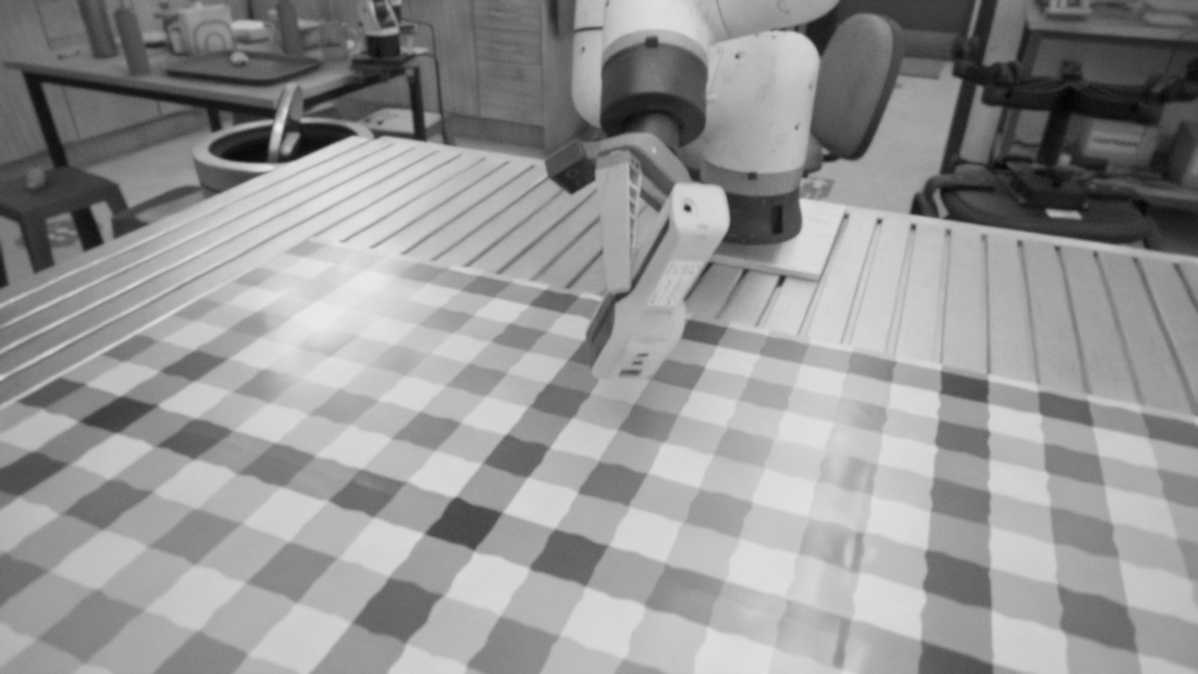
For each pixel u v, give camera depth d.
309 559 0.591
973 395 0.787
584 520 0.630
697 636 0.537
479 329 0.881
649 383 0.796
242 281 0.971
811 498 0.655
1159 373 0.828
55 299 0.926
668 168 0.720
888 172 3.864
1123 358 0.855
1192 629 0.549
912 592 0.572
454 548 0.602
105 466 0.676
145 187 3.533
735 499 0.653
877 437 0.726
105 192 2.297
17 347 0.845
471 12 3.775
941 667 0.520
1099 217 1.906
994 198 2.011
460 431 0.725
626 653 0.525
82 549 0.595
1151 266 1.051
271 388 0.778
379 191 1.240
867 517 0.637
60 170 2.393
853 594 0.570
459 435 0.720
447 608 0.554
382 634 0.535
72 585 0.566
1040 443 0.723
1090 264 1.053
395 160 1.366
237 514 0.629
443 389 0.781
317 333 0.868
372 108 4.336
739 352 0.849
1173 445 0.724
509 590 0.568
